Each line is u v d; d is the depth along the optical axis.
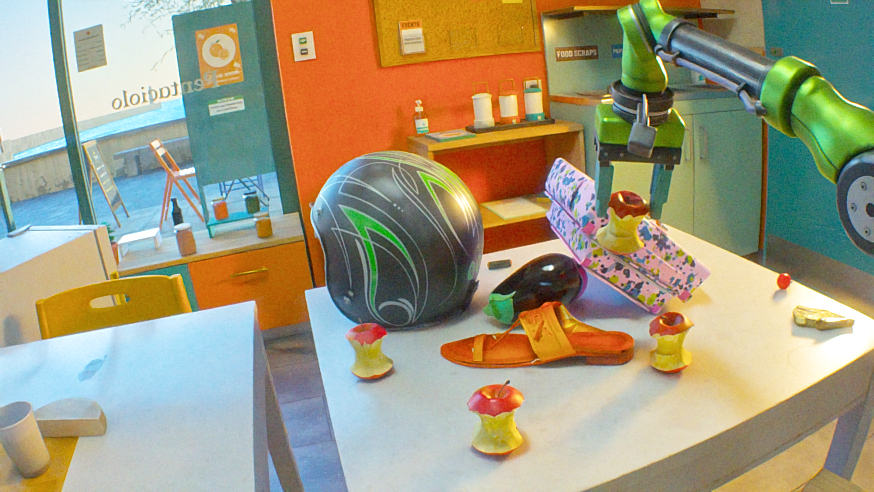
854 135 0.305
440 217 0.841
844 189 0.318
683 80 2.828
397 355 0.833
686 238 1.140
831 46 1.927
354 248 0.849
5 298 1.150
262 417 0.839
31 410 0.579
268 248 2.468
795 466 1.347
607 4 2.625
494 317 0.915
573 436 0.603
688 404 0.618
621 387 0.678
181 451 0.640
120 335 0.991
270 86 2.705
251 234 2.604
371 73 2.441
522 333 0.852
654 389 0.661
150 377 0.827
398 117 2.527
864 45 1.746
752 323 0.766
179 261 2.375
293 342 2.583
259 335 1.072
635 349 0.759
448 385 0.741
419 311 0.883
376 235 0.833
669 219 2.470
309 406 2.062
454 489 0.548
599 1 2.611
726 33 2.631
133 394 0.778
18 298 1.188
